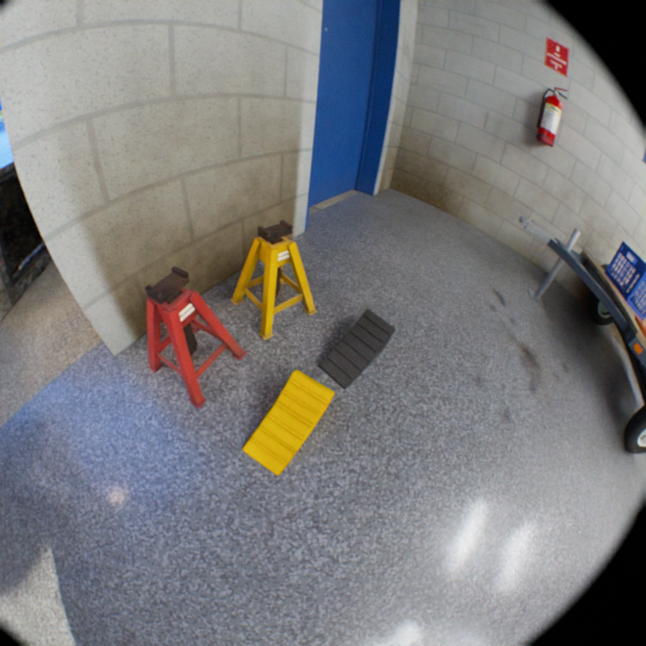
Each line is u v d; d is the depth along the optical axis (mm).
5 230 751
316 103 701
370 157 1464
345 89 964
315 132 799
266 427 491
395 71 937
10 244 766
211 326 533
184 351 477
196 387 526
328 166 1275
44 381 531
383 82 1024
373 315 638
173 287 431
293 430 478
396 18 613
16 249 787
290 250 612
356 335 638
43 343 629
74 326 693
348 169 1478
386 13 615
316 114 739
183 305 461
